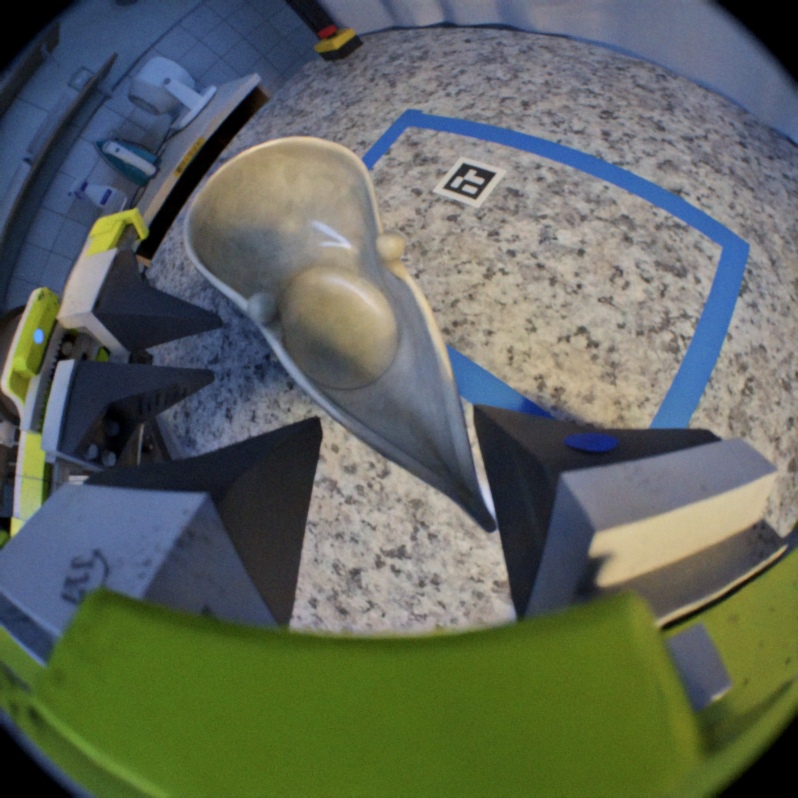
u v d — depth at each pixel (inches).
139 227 5.86
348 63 18.08
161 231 45.53
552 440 2.16
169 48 24.07
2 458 3.57
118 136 27.50
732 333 7.53
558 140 10.86
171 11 18.10
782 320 6.42
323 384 5.05
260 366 15.28
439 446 4.07
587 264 10.04
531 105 11.54
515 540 2.34
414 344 4.60
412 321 4.37
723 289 7.73
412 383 4.64
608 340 9.52
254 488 2.19
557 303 10.36
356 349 5.40
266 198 4.42
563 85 10.92
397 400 4.65
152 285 5.68
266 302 3.14
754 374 7.02
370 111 15.57
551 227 10.70
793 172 5.09
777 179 5.85
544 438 2.23
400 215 13.38
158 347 20.18
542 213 10.89
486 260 11.57
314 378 5.09
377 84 15.97
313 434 3.74
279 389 14.57
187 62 28.44
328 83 18.28
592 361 9.68
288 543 2.64
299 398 14.03
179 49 25.45
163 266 22.26
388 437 4.18
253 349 15.67
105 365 4.05
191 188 43.65
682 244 8.52
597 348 9.65
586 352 9.79
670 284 8.70
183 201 44.03
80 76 14.50
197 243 3.74
